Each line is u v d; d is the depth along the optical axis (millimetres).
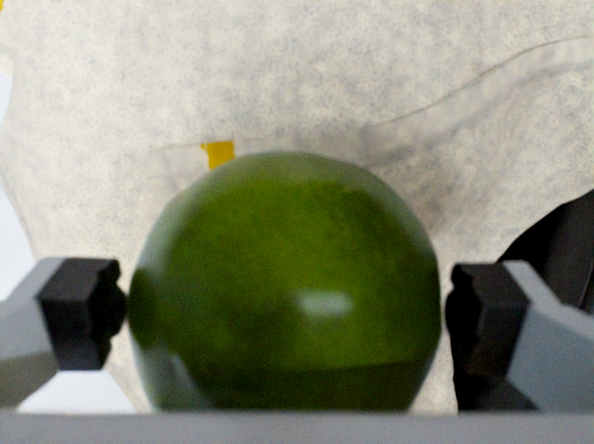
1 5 214
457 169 154
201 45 151
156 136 161
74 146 161
